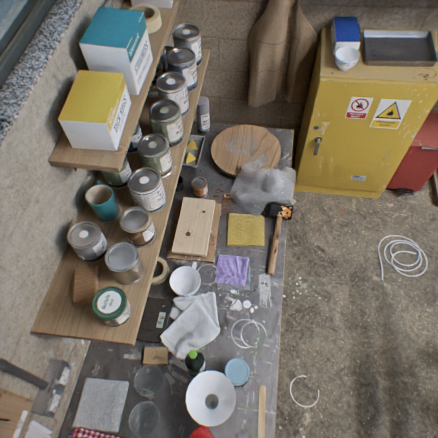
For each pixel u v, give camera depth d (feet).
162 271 5.421
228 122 10.004
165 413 4.493
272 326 4.979
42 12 3.568
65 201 3.898
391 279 8.378
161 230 4.088
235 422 4.428
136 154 4.660
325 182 9.134
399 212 9.264
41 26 3.530
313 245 8.847
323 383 7.322
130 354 4.842
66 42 3.637
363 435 6.889
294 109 9.363
